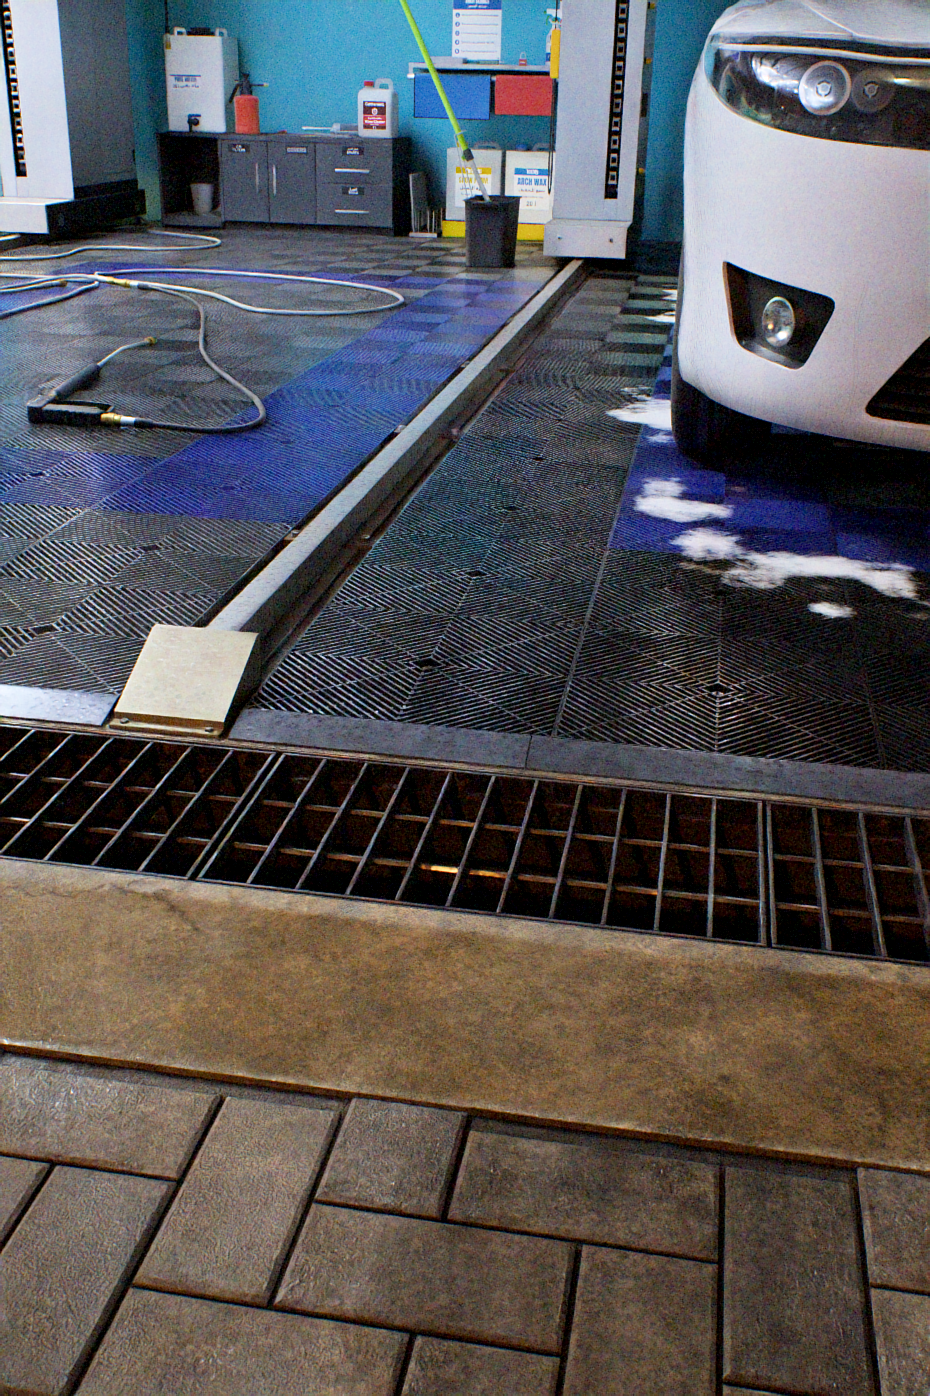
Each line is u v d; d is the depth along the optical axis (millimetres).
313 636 2016
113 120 7138
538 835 1565
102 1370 882
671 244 7339
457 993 1255
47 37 6509
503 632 2050
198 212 7664
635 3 6024
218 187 7807
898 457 3097
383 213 7267
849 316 2163
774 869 1630
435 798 1672
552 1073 1156
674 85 7212
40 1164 1047
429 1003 1240
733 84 2421
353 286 5487
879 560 2403
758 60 2513
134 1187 1027
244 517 2555
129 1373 880
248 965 1287
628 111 6199
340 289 5423
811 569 2338
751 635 2057
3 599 2121
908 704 1833
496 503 2681
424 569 2300
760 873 1463
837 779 1641
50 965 1280
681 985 1274
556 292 5268
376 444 3103
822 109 2255
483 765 1679
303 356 4071
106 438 3086
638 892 1452
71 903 1377
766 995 1263
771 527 2571
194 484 2756
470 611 2128
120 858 1788
